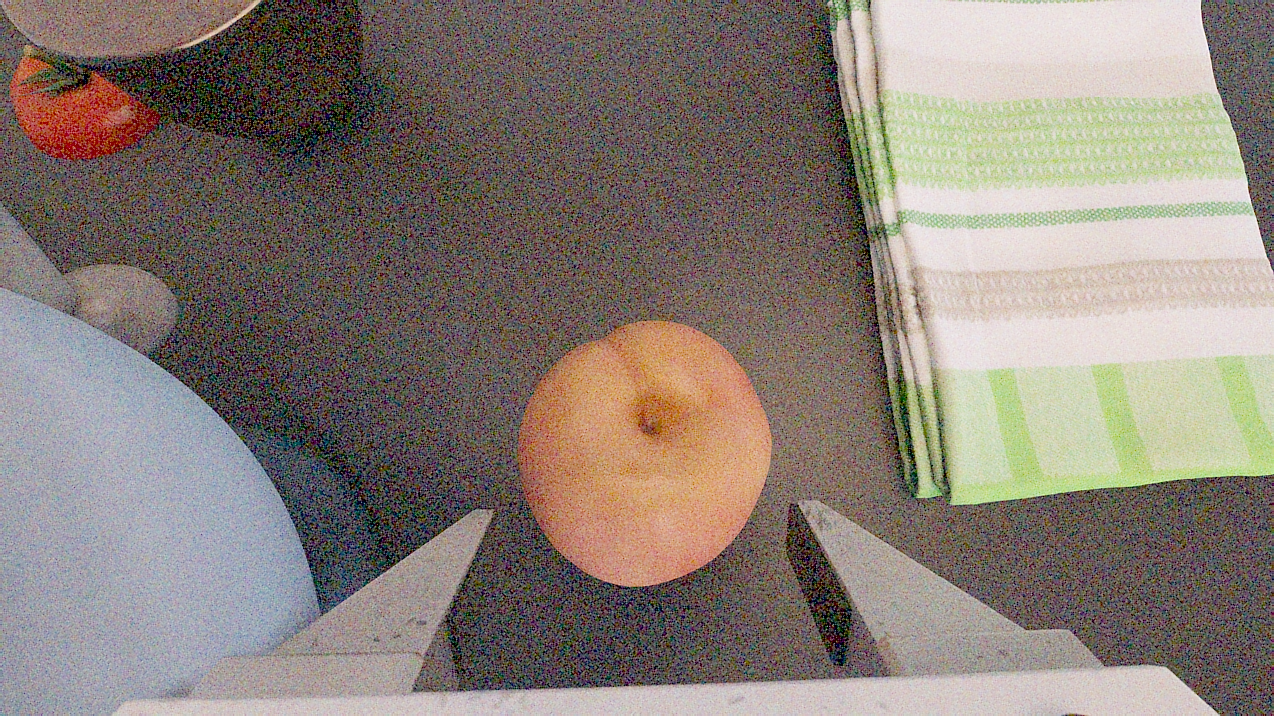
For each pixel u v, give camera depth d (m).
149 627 0.071
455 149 0.219
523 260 0.210
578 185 0.216
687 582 0.186
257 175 0.216
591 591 0.185
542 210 0.214
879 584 0.085
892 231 0.193
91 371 0.088
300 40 0.163
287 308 0.205
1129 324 0.190
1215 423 0.179
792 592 0.186
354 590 0.172
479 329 0.204
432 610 0.081
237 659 0.069
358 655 0.070
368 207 0.214
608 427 0.123
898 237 0.192
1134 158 0.203
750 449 0.131
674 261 0.210
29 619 0.061
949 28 0.210
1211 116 0.207
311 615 0.108
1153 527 0.191
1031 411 0.184
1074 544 0.190
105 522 0.072
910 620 0.077
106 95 0.210
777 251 0.211
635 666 0.180
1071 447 0.180
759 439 0.135
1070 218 0.199
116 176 0.215
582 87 0.226
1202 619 0.185
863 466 0.195
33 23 0.141
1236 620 0.185
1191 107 0.210
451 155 0.219
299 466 0.182
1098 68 0.215
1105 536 0.190
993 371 0.186
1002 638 0.071
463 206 0.214
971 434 0.176
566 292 0.207
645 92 0.225
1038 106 0.208
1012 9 0.211
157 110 0.170
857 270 0.210
